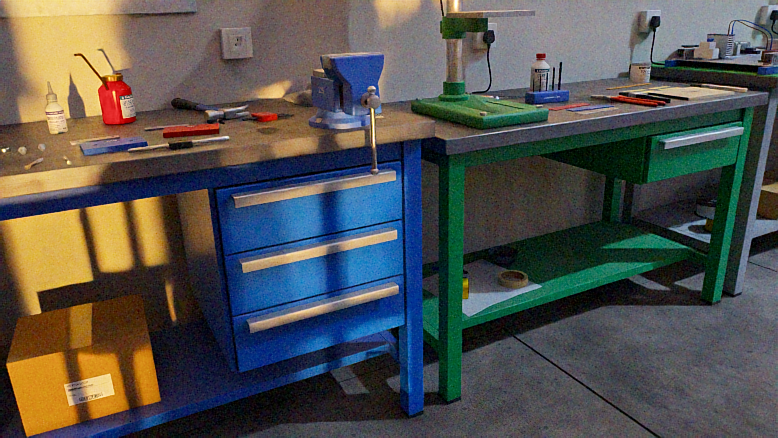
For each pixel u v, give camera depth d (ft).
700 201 8.849
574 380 6.080
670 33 8.619
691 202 9.425
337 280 4.767
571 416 5.555
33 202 3.633
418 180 4.867
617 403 5.715
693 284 8.036
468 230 7.892
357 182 4.502
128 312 5.089
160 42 5.518
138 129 4.679
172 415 4.883
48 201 3.670
